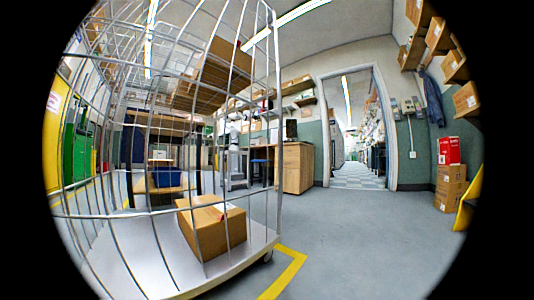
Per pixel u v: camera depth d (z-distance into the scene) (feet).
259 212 3.298
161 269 0.564
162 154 9.934
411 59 1.882
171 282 0.475
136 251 0.608
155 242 0.891
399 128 3.357
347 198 3.830
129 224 0.964
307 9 3.112
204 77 1.264
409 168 2.942
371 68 4.175
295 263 1.320
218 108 2.319
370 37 3.641
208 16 3.539
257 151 8.509
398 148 3.395
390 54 3.106
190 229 0.897
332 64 5.588
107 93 4.246
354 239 1.577
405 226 1.241
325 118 6.027
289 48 6.148
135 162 8.003
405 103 2.860
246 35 5.162
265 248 1.233
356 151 32.937
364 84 10.414
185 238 1.136
